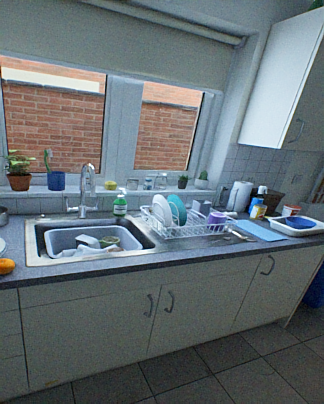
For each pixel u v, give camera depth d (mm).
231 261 1168
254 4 1213
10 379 994
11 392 1031
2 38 1023
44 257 1161
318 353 1568
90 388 1225
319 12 1082
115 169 1503
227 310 1363
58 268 834
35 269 816
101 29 1132
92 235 1259
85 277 845
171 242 1117
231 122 1507
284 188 1930
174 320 1222
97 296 958
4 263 762
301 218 1473
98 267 864
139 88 1354
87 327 1018
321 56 1125
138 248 1084
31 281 774
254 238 1251
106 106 1327
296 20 1173
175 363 1402
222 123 1575
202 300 1230
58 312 923
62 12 1056
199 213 1299
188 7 1115
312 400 1277
